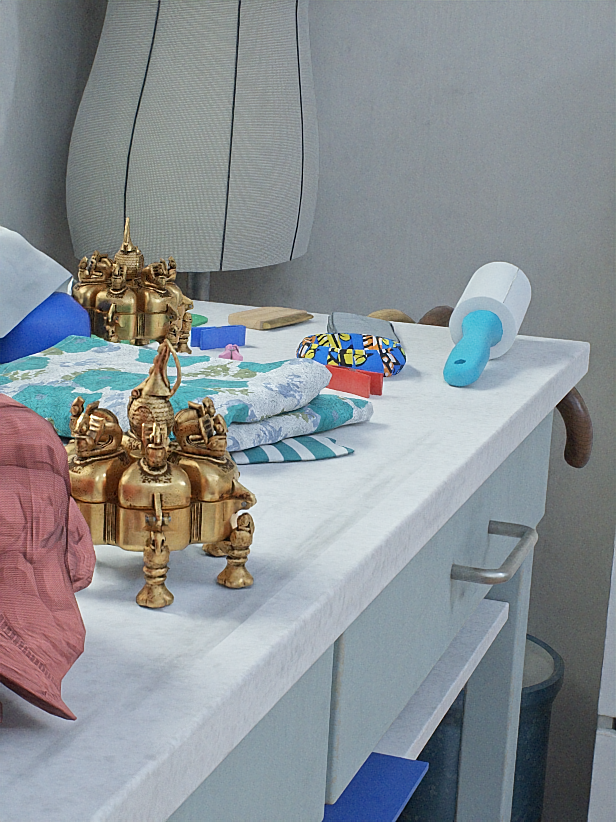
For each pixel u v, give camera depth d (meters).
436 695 1.150
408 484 0.869
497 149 1.752
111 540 0.664
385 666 0.867
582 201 1.732
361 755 0.840
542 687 1.651
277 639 0.630
